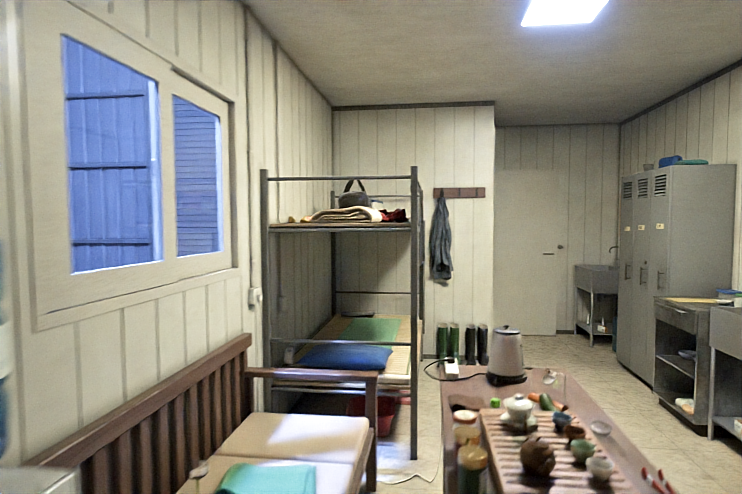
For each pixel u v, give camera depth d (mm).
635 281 4007
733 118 3406
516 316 5571
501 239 5534
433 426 3115
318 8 2504
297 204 3453
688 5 2487
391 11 2543
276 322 2992
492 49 3111
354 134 4620
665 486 1221
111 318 1445
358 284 4706
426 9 2521
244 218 2473
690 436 2954
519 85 3937
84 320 1333
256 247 2645
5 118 1088
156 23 1677
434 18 2633
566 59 3309
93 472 1324
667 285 3477
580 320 5631
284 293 3153
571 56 3249
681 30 2814
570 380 2038
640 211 3915
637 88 4041
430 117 4515
